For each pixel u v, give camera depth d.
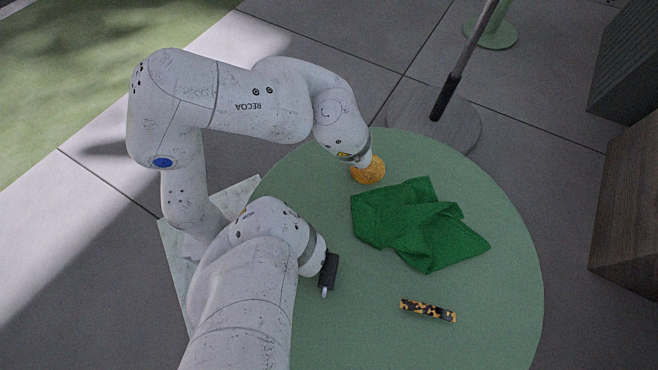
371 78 1.780
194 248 0.656
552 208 1.360
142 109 0.285
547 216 1.341
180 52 0.283
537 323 0.488
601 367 1.058
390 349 0.470
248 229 0.349
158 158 0.335
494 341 0.475
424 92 1.627
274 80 0.342
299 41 1.952
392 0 2.180
